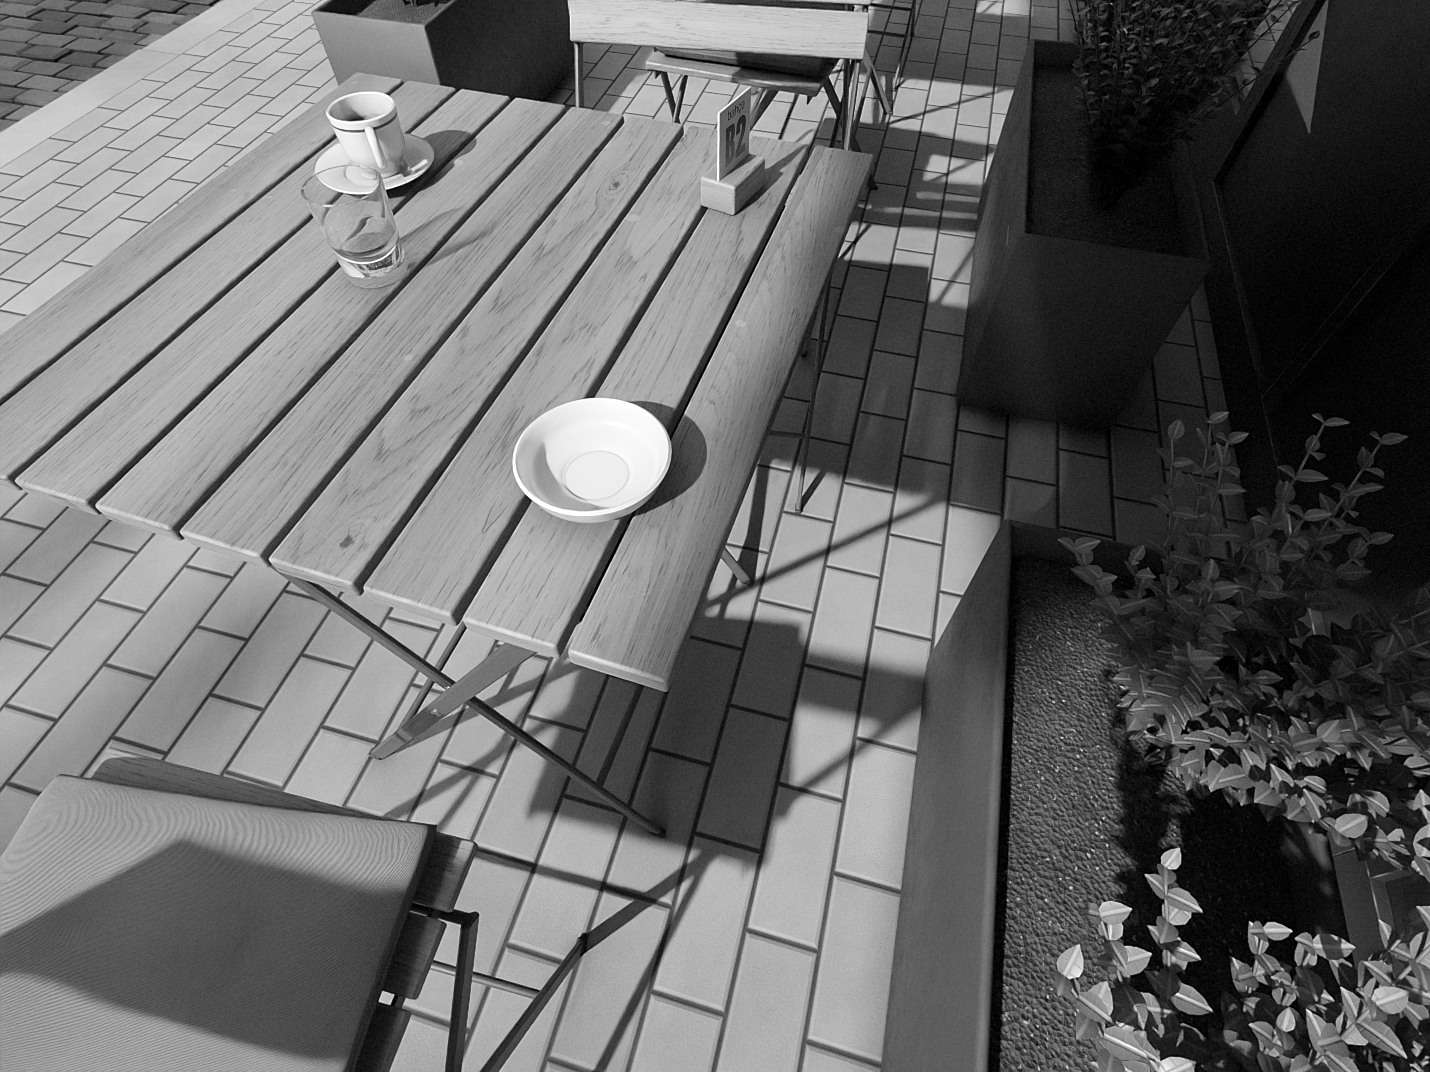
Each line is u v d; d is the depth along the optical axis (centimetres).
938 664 107.5
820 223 66.3
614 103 231.7
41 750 111.8
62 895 55.3
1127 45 110.7
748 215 67.1
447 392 53.8
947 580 129.4
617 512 44.1
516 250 64.8
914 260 183.9
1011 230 129.8
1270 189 159.7
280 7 275.5
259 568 130.8
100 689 117.5
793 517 137.4
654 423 48.0
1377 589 103.9
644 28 104.1
